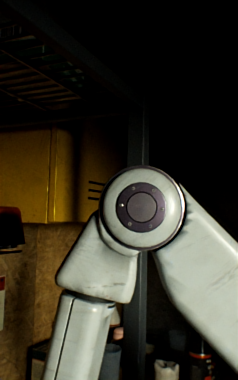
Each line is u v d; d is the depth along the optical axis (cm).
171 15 243.0
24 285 113.1
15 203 82.3
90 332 28.0
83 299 29.2
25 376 113.0
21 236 57.7
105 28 100.7
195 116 326.0
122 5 120.2
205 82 342.9
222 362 135.3
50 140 80.0
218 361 136.2
